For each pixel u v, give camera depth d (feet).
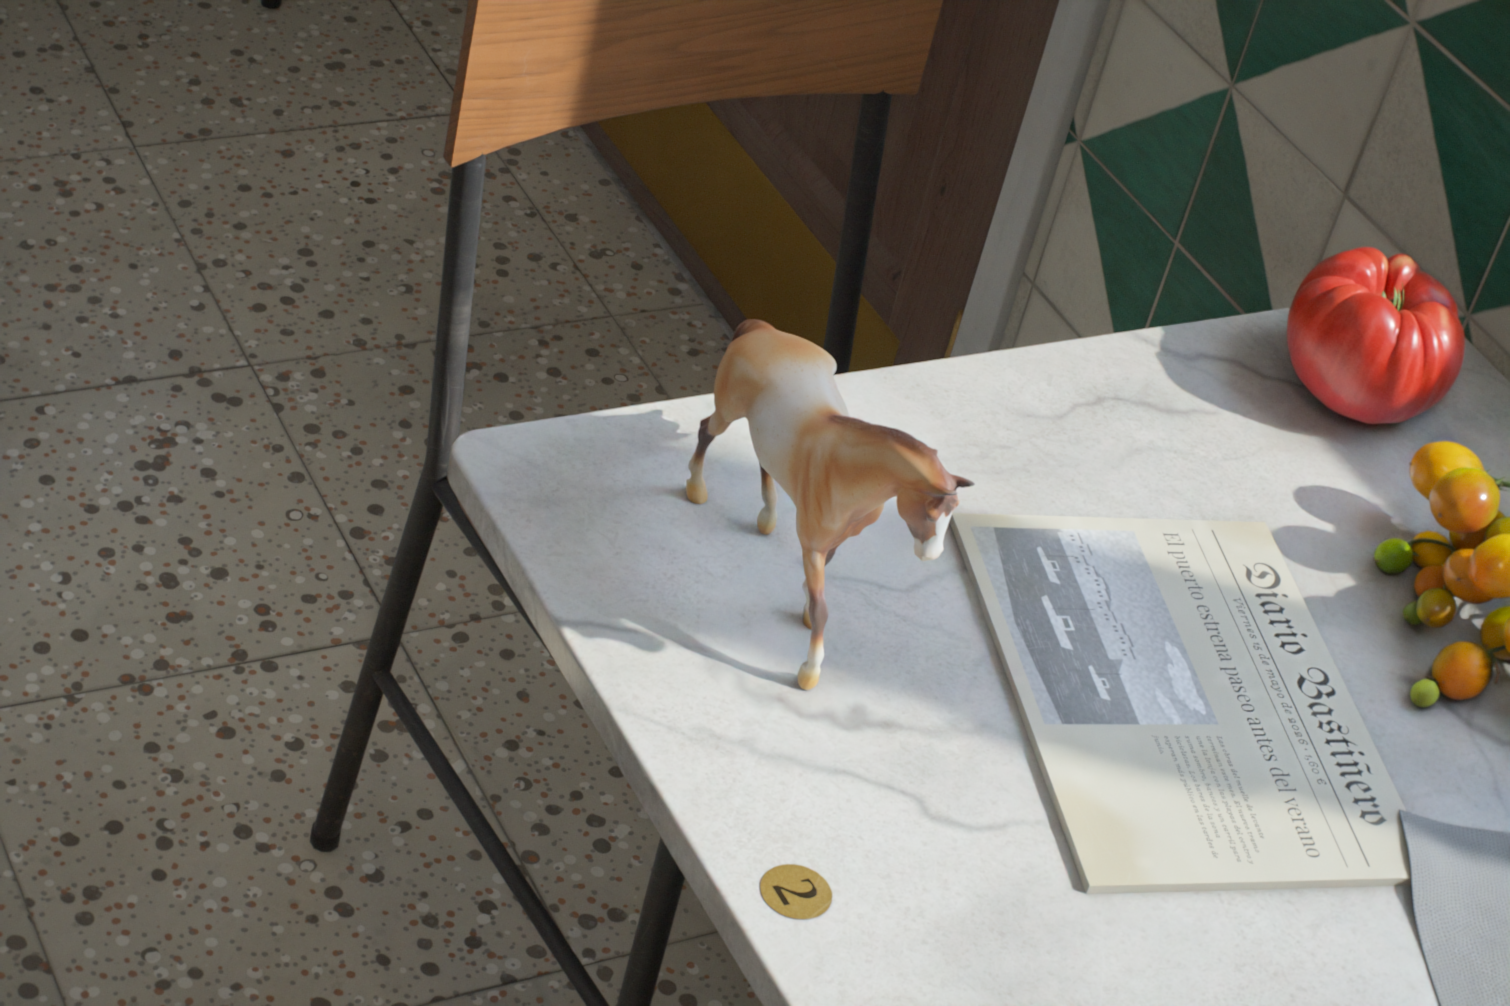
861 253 6.549
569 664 4.351
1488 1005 4.124
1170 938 4.108
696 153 9.320
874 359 8.484
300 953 6.831
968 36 7.812
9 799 7.017
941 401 5.073
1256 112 6.662
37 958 6.632
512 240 9.493
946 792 4.258
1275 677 4.615
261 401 8.516
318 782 7.305
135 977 6.655
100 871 6.896
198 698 7.453
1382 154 6.277
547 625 4.406
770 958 3.913
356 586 7.943
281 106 9.863
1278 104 6.579
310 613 7.813
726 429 4.527
